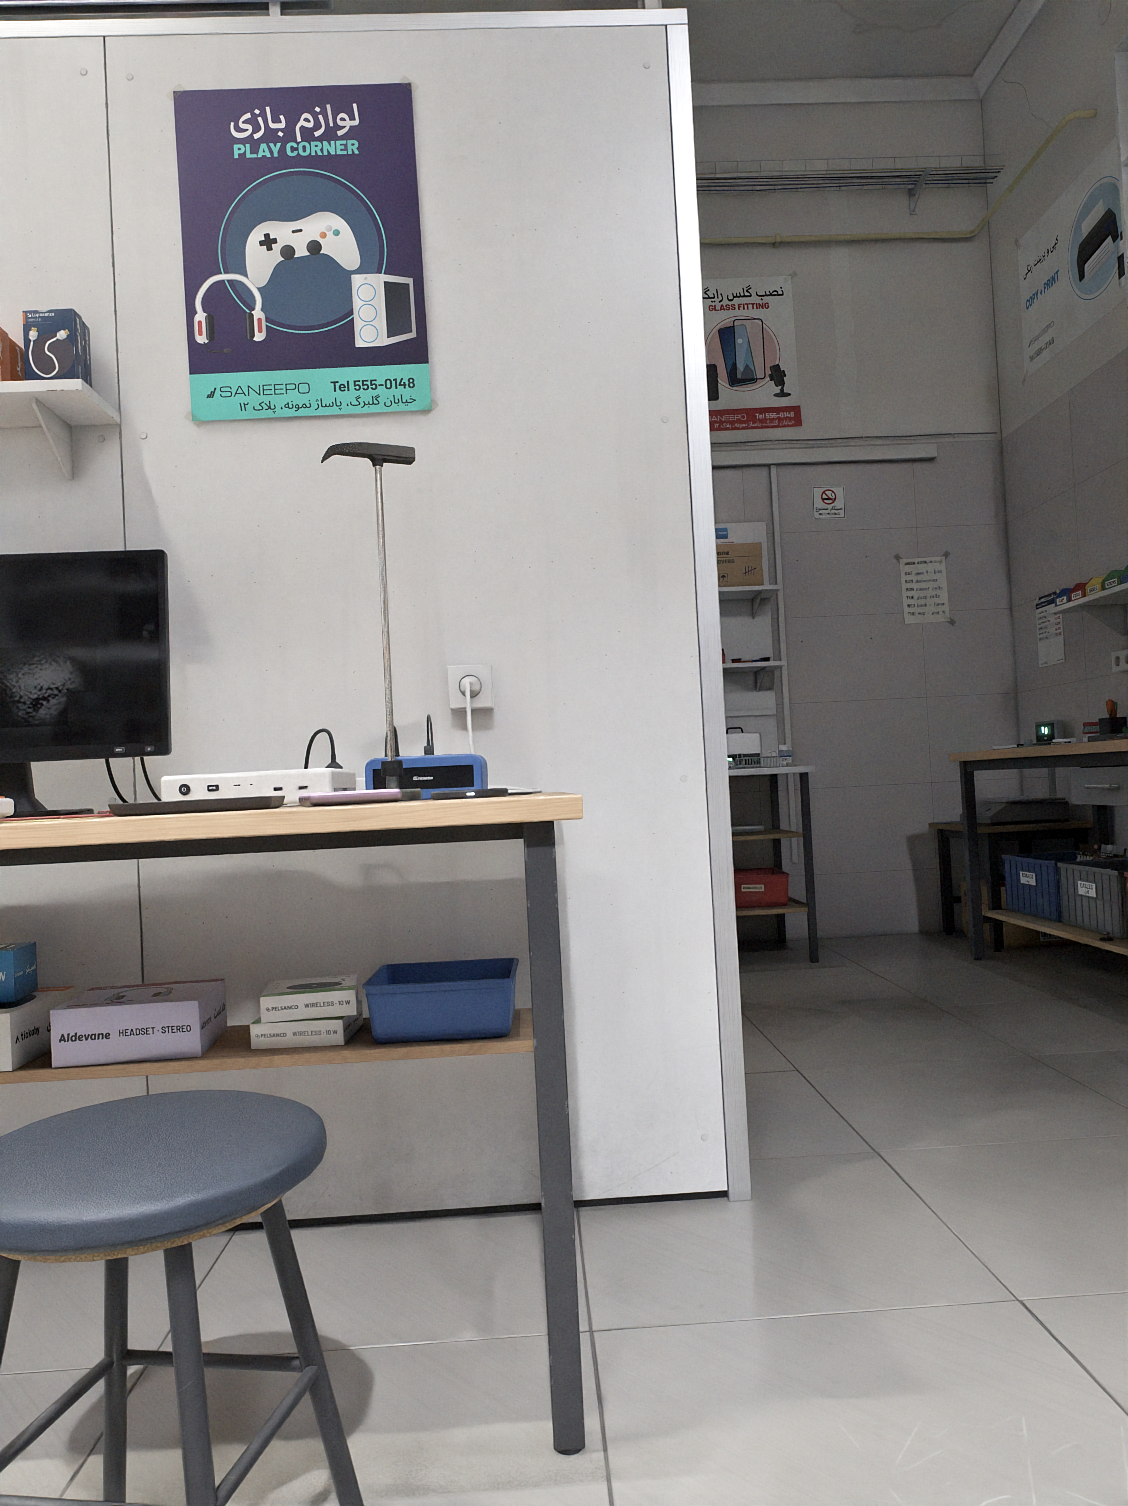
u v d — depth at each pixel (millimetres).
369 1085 1841
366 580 1862
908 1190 1871
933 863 4781
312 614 1857
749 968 4114
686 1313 1480
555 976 1189
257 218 1860
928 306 4847
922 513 4818
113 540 1846
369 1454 1199
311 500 1862
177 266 1862
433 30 1892
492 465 1877
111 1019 1536
